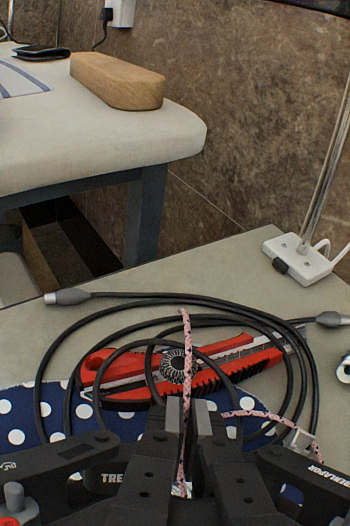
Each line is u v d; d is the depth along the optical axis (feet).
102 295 0.896
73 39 3.419
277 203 1.884
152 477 0.262
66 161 0.930
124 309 0.893
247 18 1.611
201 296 0.948
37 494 0.258
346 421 0.701
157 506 0.222
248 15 1.597
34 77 1.537
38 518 0.232
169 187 2.691
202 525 0.224
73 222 4.748
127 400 0.654
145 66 2.497
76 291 0.874
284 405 0.709
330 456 0.632
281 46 1.519
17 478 0.244
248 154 1.953
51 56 2.020
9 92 1.297
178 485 0.523
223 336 0.870
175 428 0.398
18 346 0.765
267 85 1.683
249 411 0.645
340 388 0.773
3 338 0.773
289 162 1.735
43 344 0.781
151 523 0.192
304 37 1.393
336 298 1.025
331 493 0.260
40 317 0.840
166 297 0.942
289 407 0.728
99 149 0.972
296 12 1.364
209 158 2.233
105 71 1.190
